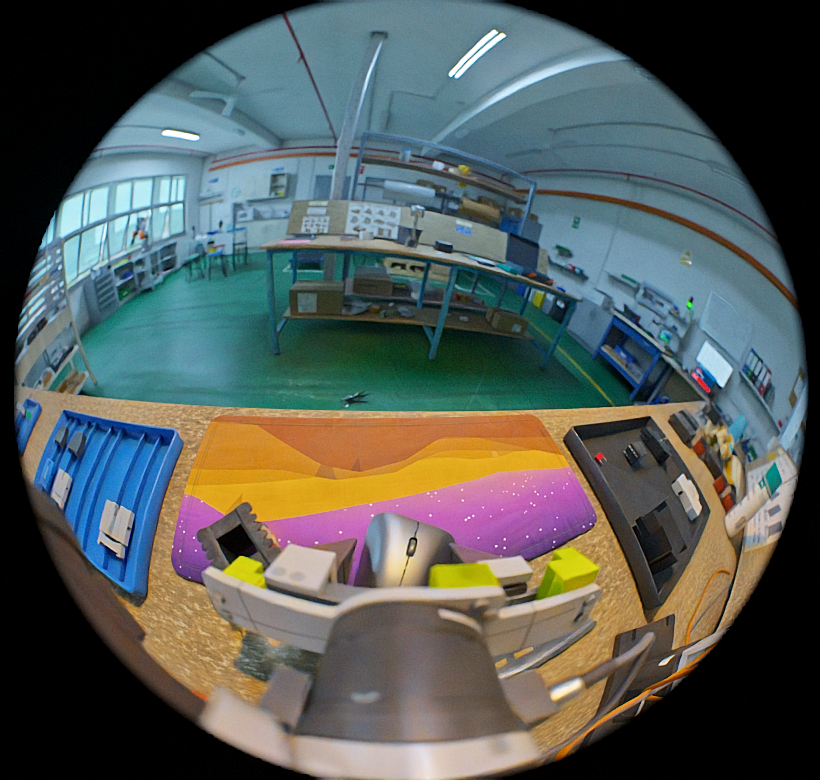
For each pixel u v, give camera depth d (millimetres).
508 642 54
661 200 1405
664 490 222
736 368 917
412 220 1694
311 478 188
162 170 1603
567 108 987
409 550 136
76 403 116
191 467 160
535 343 2303
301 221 1492
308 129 2913
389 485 199
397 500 189
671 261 1677
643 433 309
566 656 81
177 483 142
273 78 770
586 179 2678
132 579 53
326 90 1425
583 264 3413
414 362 1860
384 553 132
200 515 130
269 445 202
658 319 2002
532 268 1818
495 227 5972
